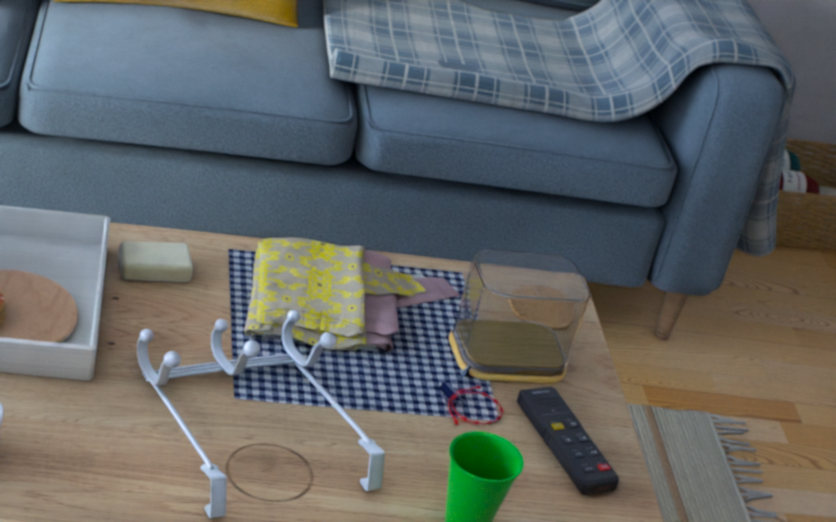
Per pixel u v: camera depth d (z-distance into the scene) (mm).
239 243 2125
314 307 1990
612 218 2765
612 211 2765
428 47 2818
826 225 3412
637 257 2822
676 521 2577
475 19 2958
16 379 1816
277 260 2039
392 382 1936
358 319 1981
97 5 2739
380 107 2642
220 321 1870
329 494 1755
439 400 1925
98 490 1693
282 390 1886
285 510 1721
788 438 2830
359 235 2759
